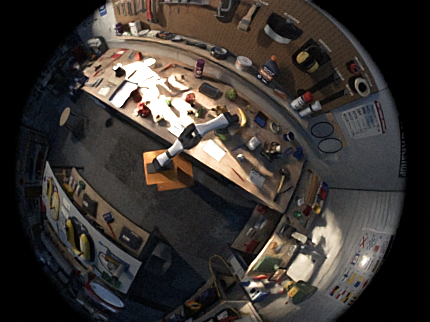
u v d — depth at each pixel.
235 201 1.872
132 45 0.722
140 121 0.817
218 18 0.333
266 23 0.259
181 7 0.253
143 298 1.430
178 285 1.628
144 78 0.821
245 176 0.951
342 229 0.787
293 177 1.050
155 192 1.663
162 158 0.680
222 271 1.794
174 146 0.633
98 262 0.652
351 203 0.822
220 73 0.879
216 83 0.939
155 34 0.490
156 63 0.841
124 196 1.567
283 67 0.506
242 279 1.263
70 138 1.317
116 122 1.562
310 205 1.228
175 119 0.868
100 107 1.484
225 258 1.813
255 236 1.774
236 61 0.591
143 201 1.623
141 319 1.235
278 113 0.956
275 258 1.075
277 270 0.856
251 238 1.653
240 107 0.968
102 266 0.658
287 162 1.039
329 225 1.029
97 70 0.689
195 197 1.765
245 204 1.902
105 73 0.725
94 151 1.470
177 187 1.711
